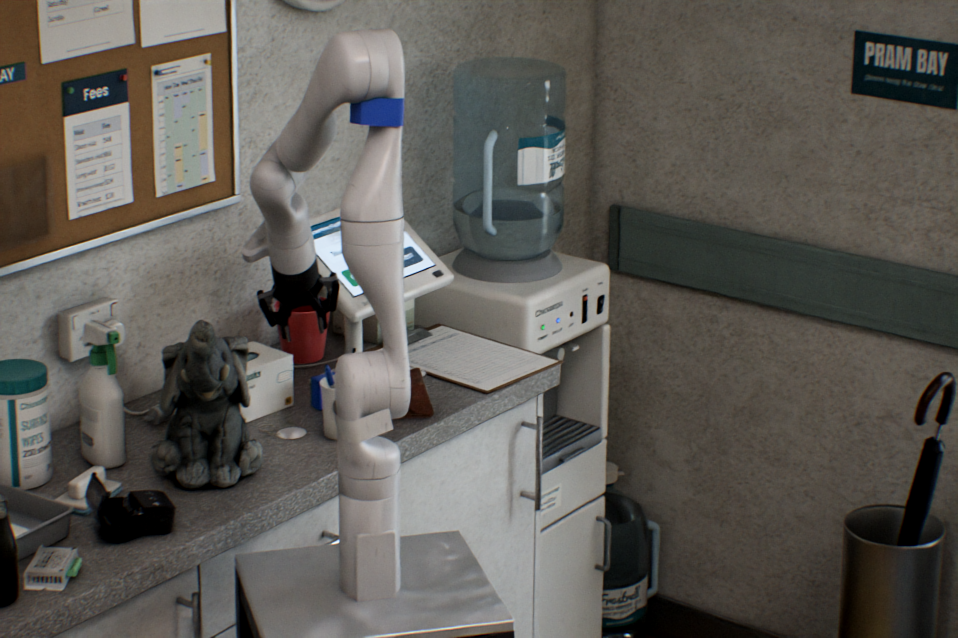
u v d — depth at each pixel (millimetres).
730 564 4791
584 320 4215
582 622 4412
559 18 4585
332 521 3468
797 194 4480
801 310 4511
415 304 4211
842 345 4489
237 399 3352
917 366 4389
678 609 4895
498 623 2997
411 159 4234
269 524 3271
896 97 4285
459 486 3756
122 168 3553
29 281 3444
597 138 4771
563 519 4285
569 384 4373
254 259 3305
